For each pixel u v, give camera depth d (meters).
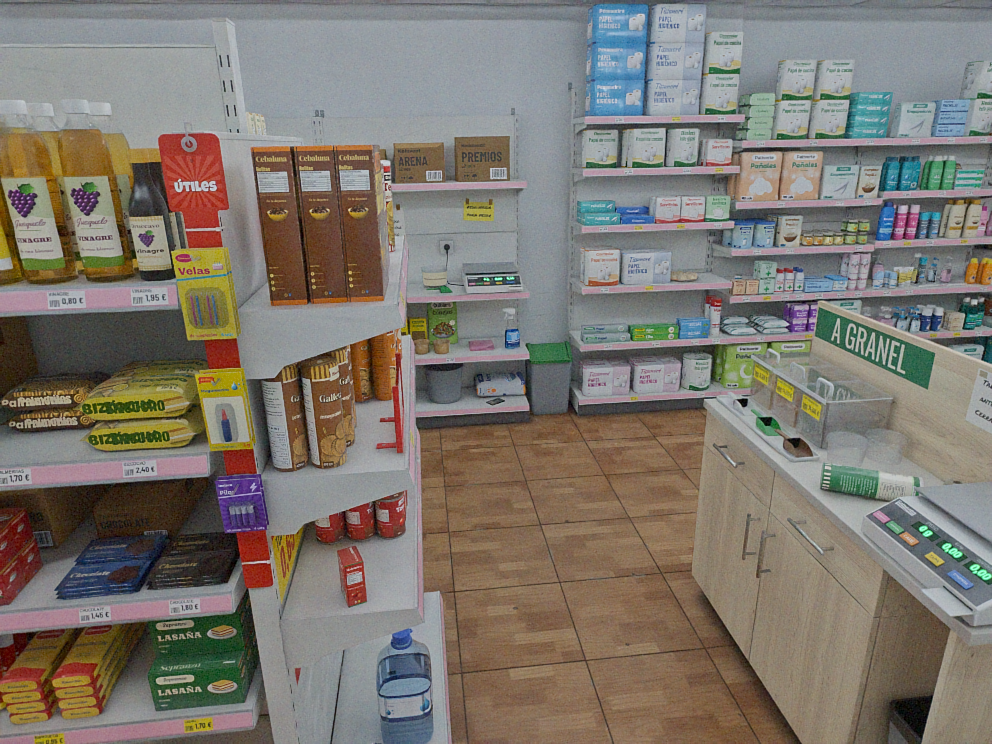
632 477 3.648
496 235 4.338
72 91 1.401
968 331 4.584
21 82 1.384
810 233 4.323
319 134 4.012
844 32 4.341
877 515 1.553
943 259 4.775
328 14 3.955
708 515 2.479
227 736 1.917
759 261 4.329
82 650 1.407
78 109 1.037
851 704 1.670
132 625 1.566
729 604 2.341
